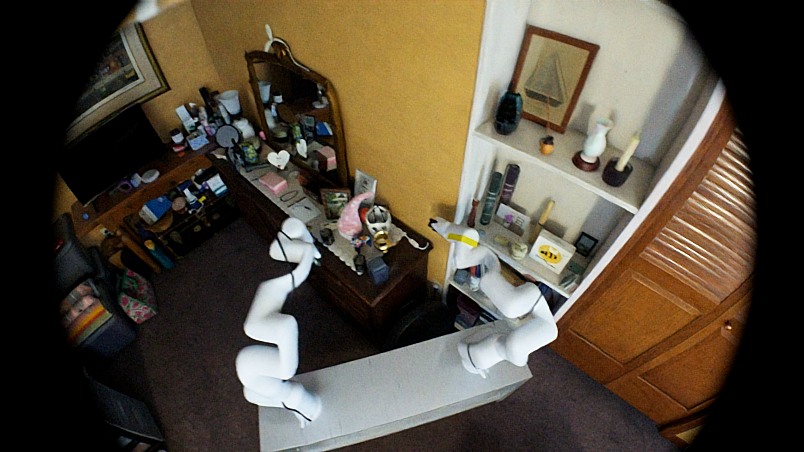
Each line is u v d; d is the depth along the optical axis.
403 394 1.340
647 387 1.560
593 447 1.642
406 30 0.963
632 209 0.808
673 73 0.725
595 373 1.828
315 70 1.443
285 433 1.241
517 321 1.638
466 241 1.094
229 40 1.879
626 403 1.781
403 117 1.232
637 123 0.879
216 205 2.598
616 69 0.831
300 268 0.950
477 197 1.438
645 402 1.641
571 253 1.143
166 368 1.979
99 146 1.767
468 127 1.045
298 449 1.538
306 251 0.981
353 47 1.174
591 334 1.653
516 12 0.841
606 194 0.839
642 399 1.646
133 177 2.001
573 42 0.853
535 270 1.267
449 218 1.431
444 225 1.219
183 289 2.382
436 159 1.249
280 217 1.788
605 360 1.691
